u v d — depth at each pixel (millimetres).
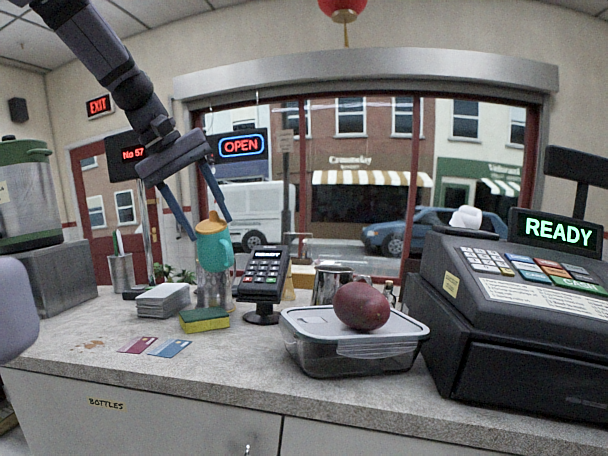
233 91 2128
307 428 459
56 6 267
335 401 416
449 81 1437
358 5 1040
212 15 1883
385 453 418
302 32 1719
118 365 586
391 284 575
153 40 2169
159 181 516
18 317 244
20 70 2470
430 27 1297
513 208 402
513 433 311
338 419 425
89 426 704
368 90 1745
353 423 417
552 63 960
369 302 393
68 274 973
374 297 392
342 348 417
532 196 1549
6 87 2416
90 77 2563
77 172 3189
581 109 1007
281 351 567
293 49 1822
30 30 1851
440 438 365
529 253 389
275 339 618
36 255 850
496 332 321
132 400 599
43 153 791
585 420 284
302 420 457
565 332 274
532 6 788
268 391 457
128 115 449
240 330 677
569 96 1015
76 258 991
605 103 856
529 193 1577
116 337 718
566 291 302
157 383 546
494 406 356
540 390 300
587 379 258
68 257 959
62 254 935
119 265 1055
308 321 492
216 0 1715
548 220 371
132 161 831
